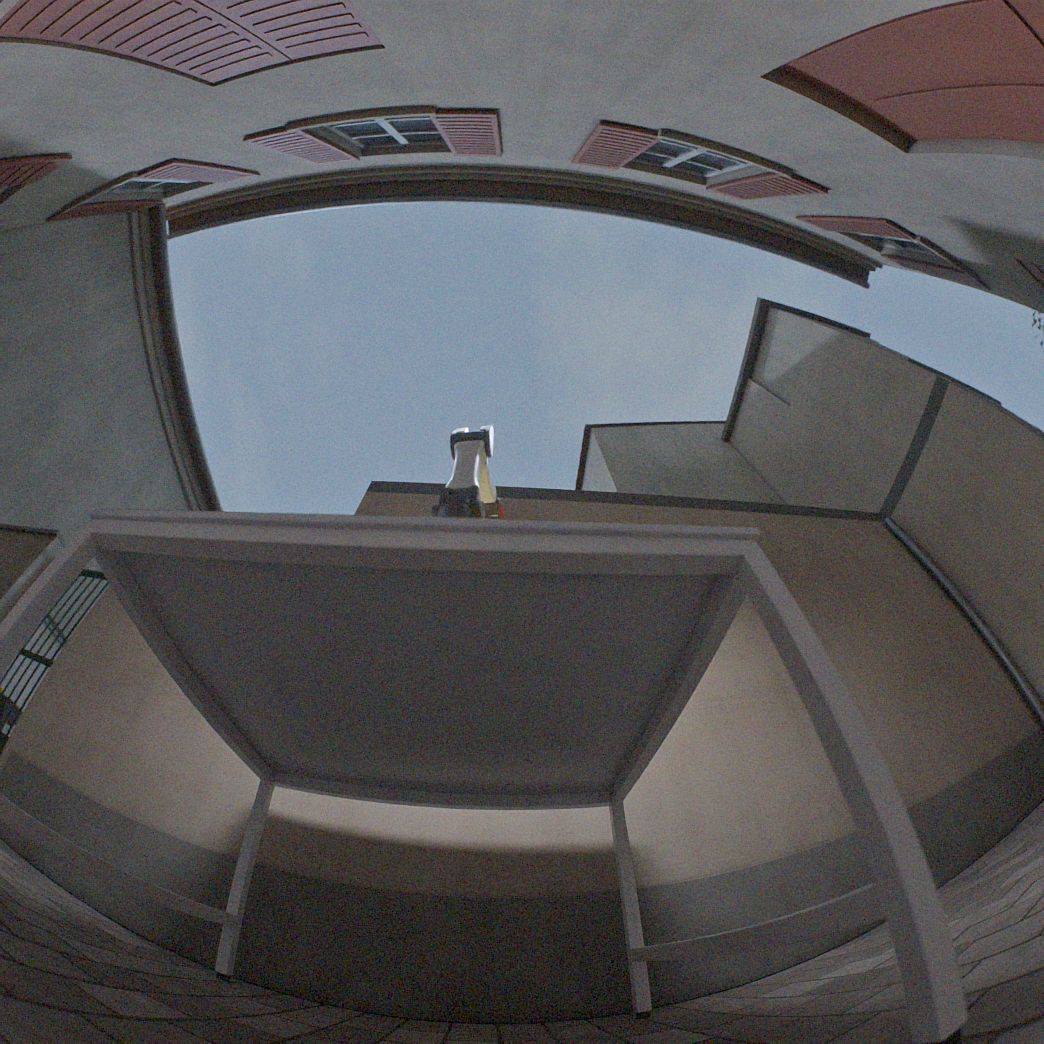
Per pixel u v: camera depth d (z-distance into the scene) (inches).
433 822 48.63
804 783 53.26
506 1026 26.29
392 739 38.39
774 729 62.11
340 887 38.86
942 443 99.15
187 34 23.86
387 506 108.36
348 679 32.31
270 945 30.26
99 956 10.65
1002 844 29.58
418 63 55.36
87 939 12.33
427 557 22.99
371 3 31.17
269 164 119.99
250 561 24.94
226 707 36.27
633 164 139.22
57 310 101.71
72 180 55.88
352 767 43.03
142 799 40.38
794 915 13.01
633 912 35.30
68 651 55.93
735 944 16.44
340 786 45.81
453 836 47.34
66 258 96.62
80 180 59.28
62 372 114.16
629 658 31.35
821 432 164.45
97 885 26.51
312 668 31.53
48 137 27.65
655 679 33.26
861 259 178.49
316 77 54.49
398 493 113.84
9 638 13.08
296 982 27.29
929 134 37.22
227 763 49.53
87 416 135.24
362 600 27.03
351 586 26.29
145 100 37.31
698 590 27.42
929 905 7.01
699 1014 21.84
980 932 9.00
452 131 102.40
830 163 72.13
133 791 40.75
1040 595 60.84
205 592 26.58
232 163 105.37
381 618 28.04
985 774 45.87
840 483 152.72
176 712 53.87
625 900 36.56
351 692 33.45
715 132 79.14
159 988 11.62
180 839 37.59
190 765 47.45
